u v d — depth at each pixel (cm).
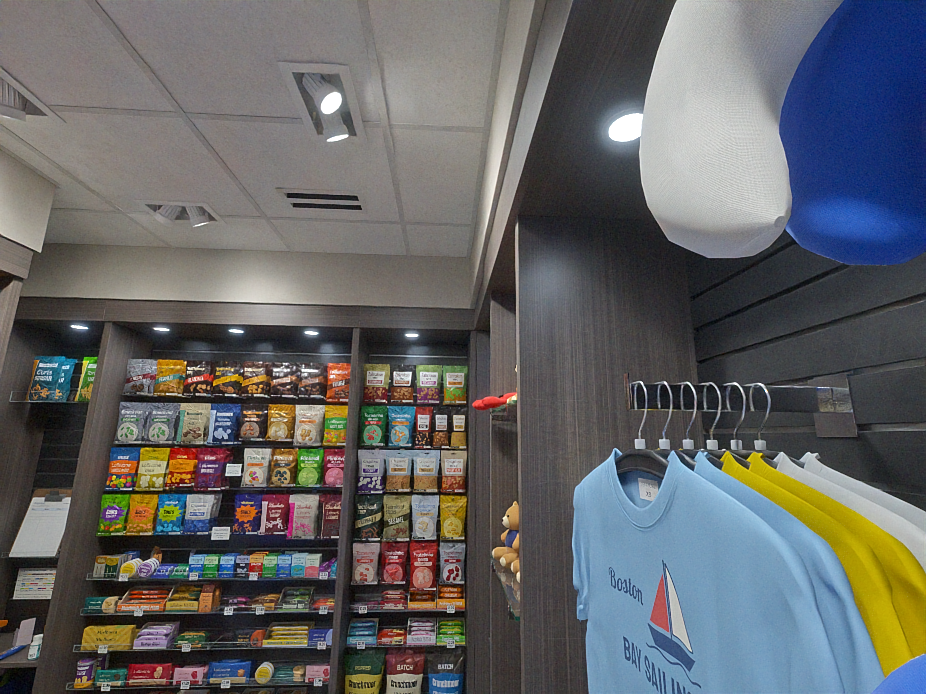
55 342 238.7
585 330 96.8
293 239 211.5
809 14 27.1
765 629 39.1
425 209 181.9
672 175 30.8
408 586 226.5
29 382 224.5
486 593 196.8
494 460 144.6
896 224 28.6
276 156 149.0
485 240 146.8
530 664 82.7
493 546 139.1
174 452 217.3
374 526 213.5
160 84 119.1
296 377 231.7
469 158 148.5
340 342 251.1
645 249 101.6
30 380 225.0
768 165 28.1
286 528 216.2
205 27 102.9
